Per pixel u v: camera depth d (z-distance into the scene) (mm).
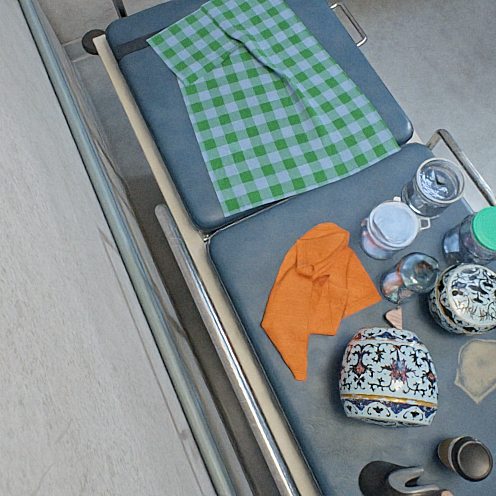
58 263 442
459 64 2150
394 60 2157
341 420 903
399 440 890
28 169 490
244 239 1033
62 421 290
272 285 996
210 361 1678
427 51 2176
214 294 1068
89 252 612
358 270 1003
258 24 1246
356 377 803
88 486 285
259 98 1163
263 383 1000
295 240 1033
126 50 1214
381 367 787
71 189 690
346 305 979
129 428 430
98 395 383
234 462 1310
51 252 435
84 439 312
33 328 311
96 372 406
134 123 1229
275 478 641
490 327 858
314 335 960
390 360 791
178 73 1182
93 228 728
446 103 2074
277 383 929
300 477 937
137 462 407
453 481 866
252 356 1020
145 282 889
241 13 1260
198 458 735
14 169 437
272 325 946
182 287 1774
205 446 769
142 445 447
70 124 987
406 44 2190
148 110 1154
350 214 1056
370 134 1129
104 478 316
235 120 1140
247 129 1131
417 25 2230
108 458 341
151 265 1530
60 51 1809
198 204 1063
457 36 2208
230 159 1102
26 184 456
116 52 1211
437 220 1051
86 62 2145
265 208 1080
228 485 756
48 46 1098
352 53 1216
